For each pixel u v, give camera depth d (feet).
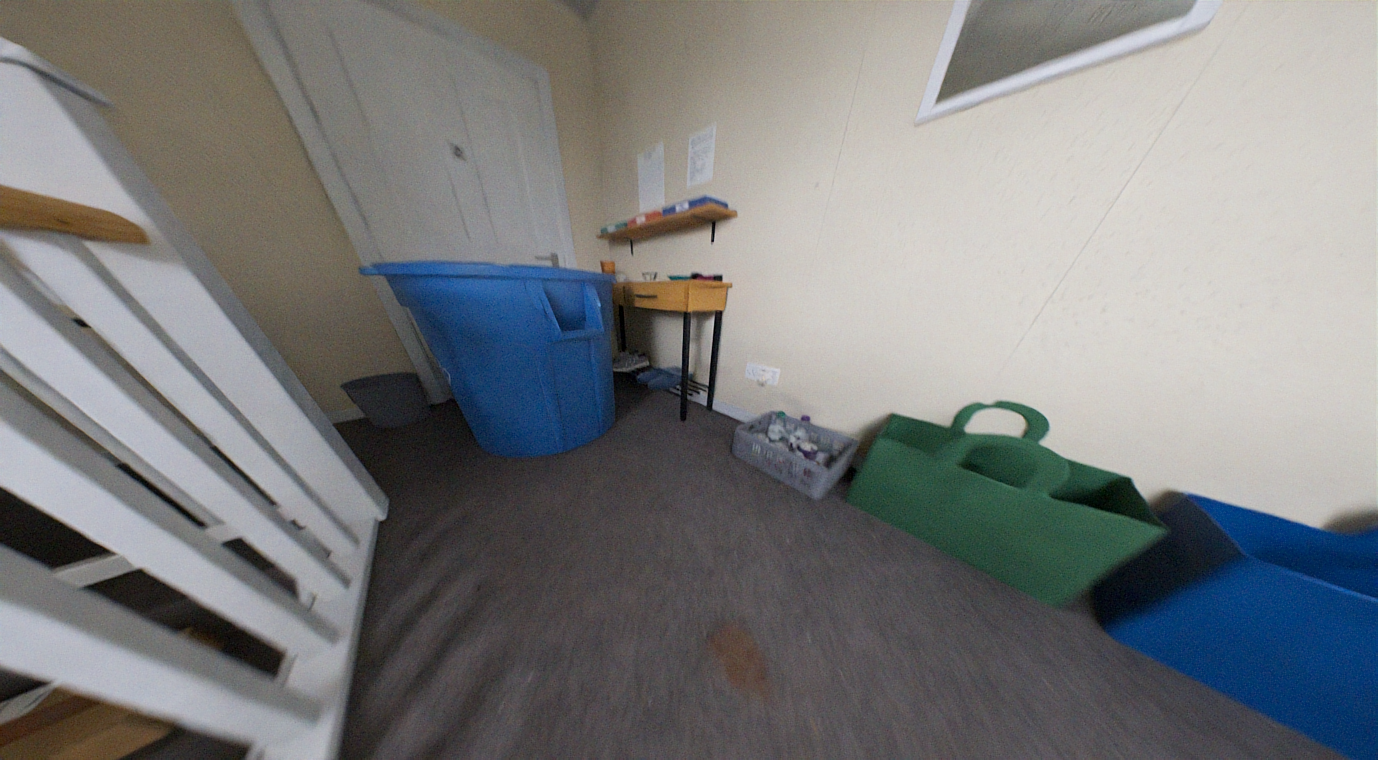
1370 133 1.149
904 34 1.978
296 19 2.770
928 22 1.885
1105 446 1.885
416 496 2.648
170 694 0.871
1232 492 1.604
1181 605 1.418
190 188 2.741
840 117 2.377
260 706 1.041
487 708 1.322
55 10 2.152
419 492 2.700
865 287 2.623
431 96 3.501
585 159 4.855
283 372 1.806
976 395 2.283
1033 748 1.236
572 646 1.558
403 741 1.221
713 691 1.393
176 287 1.392
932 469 2.021
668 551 2.139
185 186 2.722
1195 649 1.433
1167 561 1.557
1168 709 1.363
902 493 2.221
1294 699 1.269
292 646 1.348
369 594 1.800
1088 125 1.585
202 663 0.925
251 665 1.824
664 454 3.410
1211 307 1.489
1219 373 1.527
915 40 1.950
